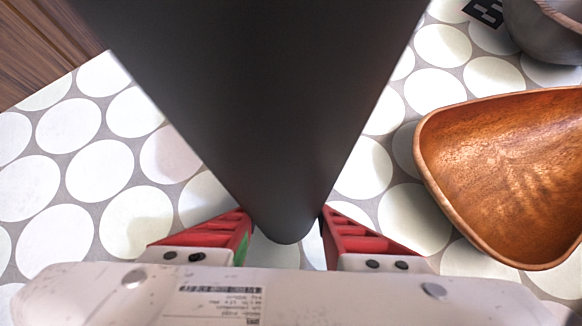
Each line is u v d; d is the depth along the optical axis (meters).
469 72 0.282
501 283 0.074
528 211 0.213
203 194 0.236
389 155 0.248
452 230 0.223
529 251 0.189
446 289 0.070
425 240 0.220
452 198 0.216
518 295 0.070
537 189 0.222
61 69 0.604
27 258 0.218
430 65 0.286
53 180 0.242
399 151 0.249
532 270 0.171
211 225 0.122
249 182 0.058
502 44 0.295
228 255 0.094
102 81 0.282
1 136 0.259
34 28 0.524
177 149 0.252
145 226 0.226
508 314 0.063
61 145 0.255
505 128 0.239
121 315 0.059
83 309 0.060
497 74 0.280
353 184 0.238
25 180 0.243
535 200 0.217
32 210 0.232
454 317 0.062
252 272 0.074
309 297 0.066
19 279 0.212
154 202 0.234
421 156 0.200
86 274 0.071
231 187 0.071
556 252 0.179
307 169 0.052
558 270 0.211
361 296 0.067
